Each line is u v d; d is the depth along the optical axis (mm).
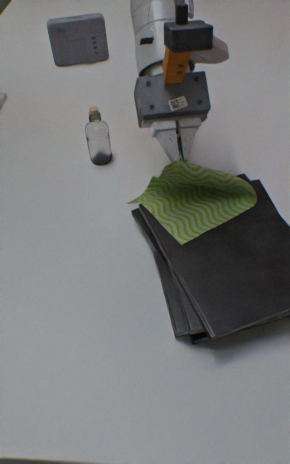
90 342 510
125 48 1057
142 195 653
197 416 446
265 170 712
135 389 469
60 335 519
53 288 567
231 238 552
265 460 415
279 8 1183
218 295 493
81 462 422
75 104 886
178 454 422
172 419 445
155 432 437
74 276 579
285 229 558
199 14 1181
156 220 580
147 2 531
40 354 503
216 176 567
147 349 501
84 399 464
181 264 527
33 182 720
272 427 435
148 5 530
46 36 1130
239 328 469
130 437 435
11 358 501
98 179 717
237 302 485
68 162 753
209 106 535
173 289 534
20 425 448
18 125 842
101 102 886
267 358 486
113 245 614
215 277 511
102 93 912
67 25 940
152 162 741
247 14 1165
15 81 967
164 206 595
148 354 496
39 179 724
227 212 583
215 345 500
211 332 461
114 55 1033
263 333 507
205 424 440
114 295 555
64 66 1006
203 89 536
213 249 540
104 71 979
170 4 530
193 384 469
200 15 1176
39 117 858
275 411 446
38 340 516
